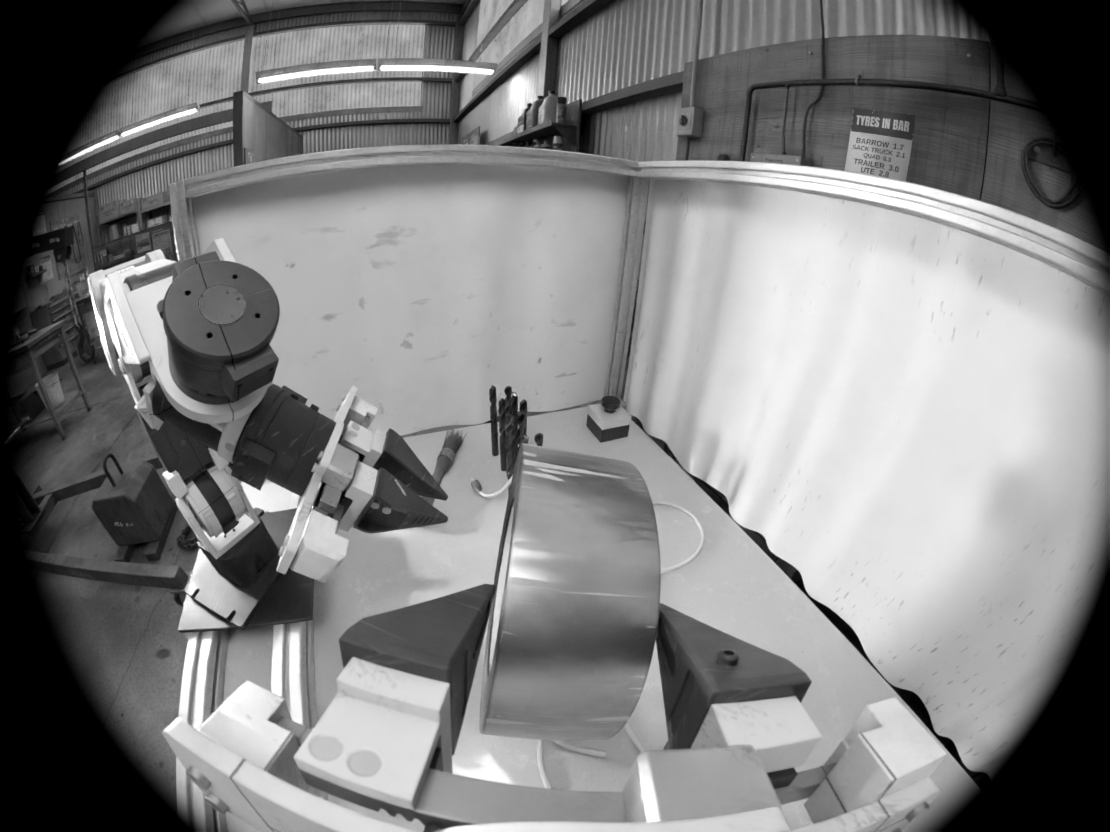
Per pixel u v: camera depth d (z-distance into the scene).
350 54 4.292
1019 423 0.214
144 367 0.239
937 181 0.624
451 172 0.566
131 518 0.944
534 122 2.429
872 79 0.625
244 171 0.388
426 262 0.631
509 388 0.665
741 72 1.053
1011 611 0.206
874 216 0.330
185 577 0.890
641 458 0.759
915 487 0.334
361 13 3.909
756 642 0.417
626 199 0.719
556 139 2.232
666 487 0.687
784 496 0.537
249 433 0.171
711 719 0.063
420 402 0.758
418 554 0.518
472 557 0.525
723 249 0.557
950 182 0.591
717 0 1.074
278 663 0.301
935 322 0.291
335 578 0.457
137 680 0.581
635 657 0.103
